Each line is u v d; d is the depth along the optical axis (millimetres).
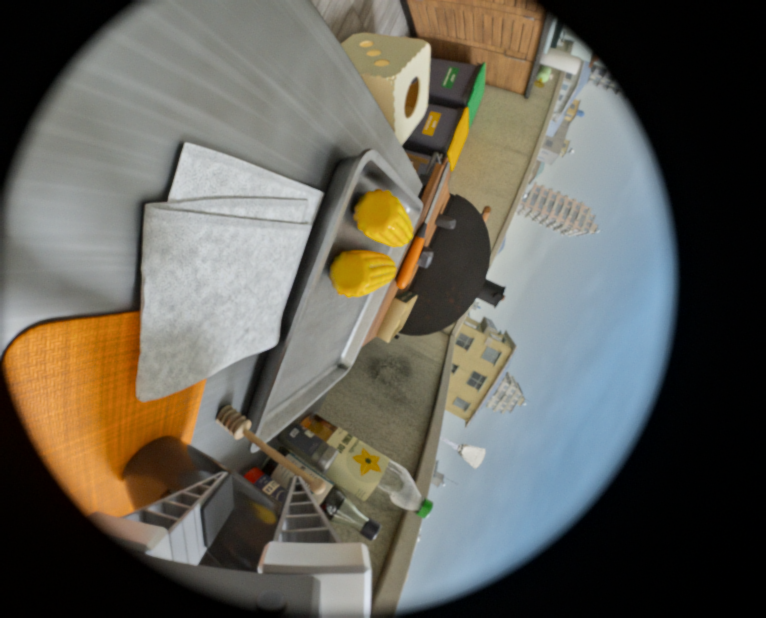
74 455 116
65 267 90
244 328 202
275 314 233
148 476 144
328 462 389
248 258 173
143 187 106
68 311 97
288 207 188
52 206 78
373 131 252
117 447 143
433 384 1168
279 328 244
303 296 231
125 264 113
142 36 76
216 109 117
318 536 75
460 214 753
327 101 179
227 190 141
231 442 287
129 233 109
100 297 108
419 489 562
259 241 175
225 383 228
